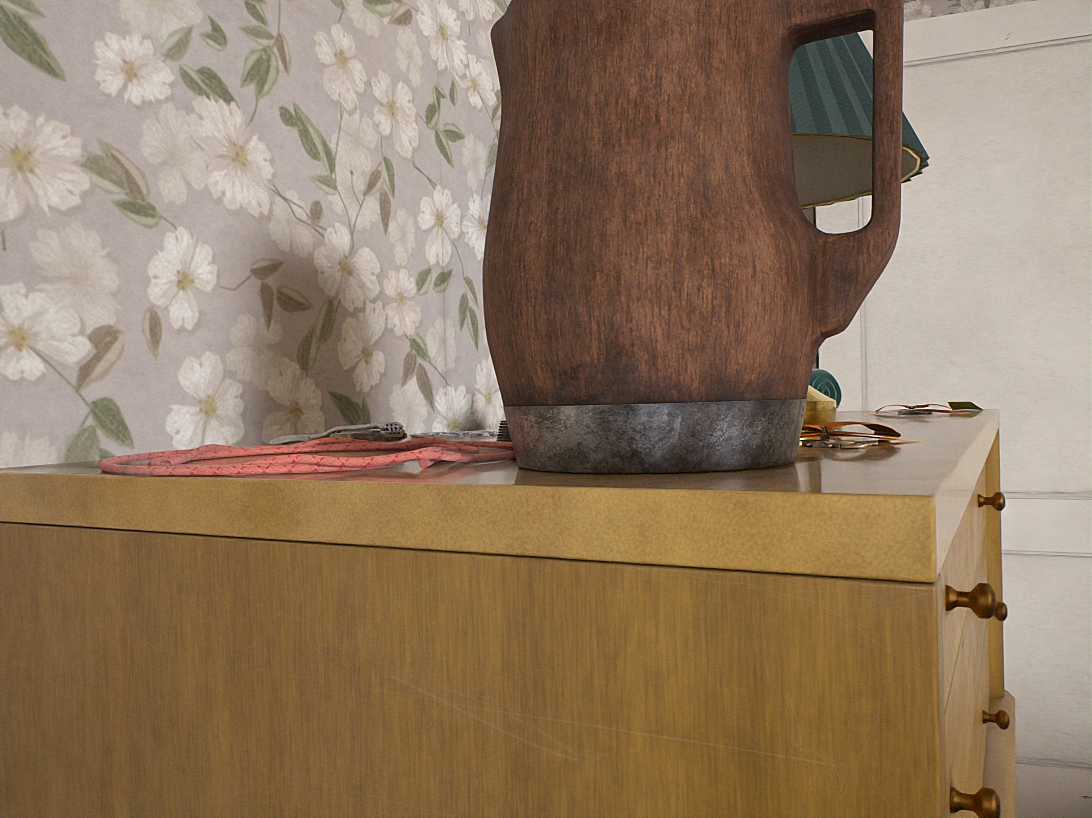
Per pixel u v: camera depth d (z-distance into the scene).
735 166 0.306
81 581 0.377
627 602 0.265
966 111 2.223
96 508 0.372
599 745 0.270
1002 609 0.844
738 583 0.249
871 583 0.234
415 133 0.800
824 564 0.239
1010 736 0.959
